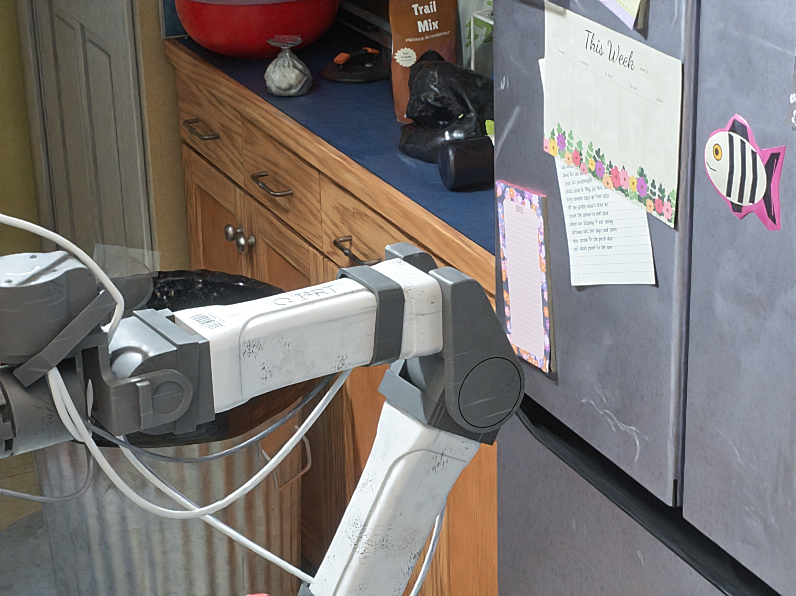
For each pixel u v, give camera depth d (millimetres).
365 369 2844
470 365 1314
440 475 1357
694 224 1738
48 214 4284
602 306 1930
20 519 3579
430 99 2707
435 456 1345
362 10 3302
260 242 3165
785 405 1655
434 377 1334
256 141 3083
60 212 4235
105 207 3861
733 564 1875
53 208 4283
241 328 1230
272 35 3162
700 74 1682
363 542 1352
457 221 2459
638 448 1916
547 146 1972
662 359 1838
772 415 1677
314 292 1282
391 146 2767
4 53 4288
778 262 1624
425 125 2757
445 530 2659
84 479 2722
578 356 1999
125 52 3430
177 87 3432
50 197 4271
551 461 2106
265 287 2947
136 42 3408
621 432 1943
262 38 3163
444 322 1301
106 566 2783
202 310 1258
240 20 3142
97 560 2782
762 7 1577
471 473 2548
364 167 2683
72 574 2841
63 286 1154
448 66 2702
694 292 1760
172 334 1212
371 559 1351
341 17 3404
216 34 3173
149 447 2640
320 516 3166
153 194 3503
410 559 1370
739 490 1751
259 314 1250
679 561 1881
